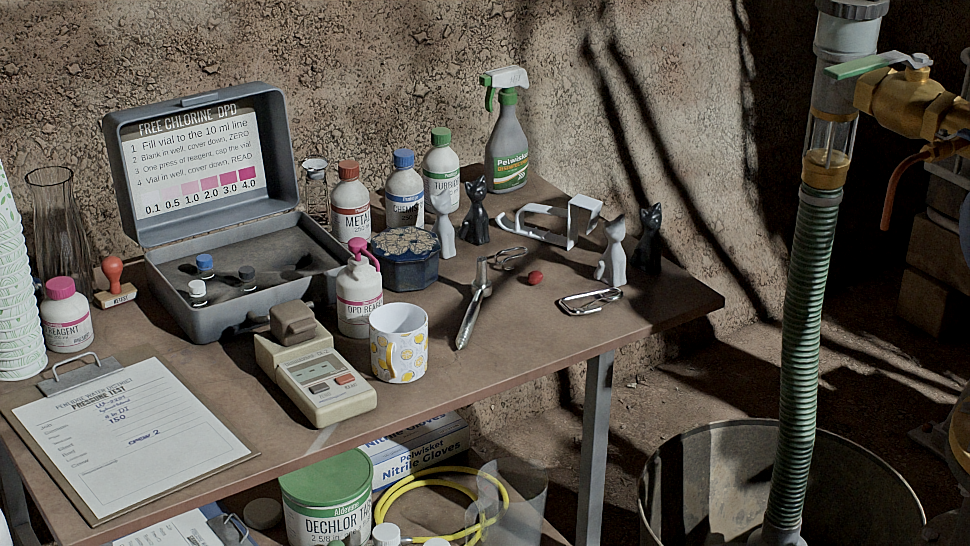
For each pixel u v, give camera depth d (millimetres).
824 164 2019
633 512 2728
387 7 2807
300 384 1740
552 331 1924
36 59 2500
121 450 1664
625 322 1947
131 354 1851
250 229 2071
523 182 2316
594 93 3158
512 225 2191
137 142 2007
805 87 3500
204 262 1946
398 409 1755
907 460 2888
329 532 2169
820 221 2068
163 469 1633
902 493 2324
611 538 2659
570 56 3133
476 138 2972
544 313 1966
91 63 2562
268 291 1898
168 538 2239
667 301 2000
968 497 1894
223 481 1623
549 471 2839
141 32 2579
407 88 2873
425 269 1999
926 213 3286
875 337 3309
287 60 2730
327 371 1765
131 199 1954
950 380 3153
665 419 3003
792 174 3498
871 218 3607
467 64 2953
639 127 3244
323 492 2151
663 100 3278
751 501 2553
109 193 2626
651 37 3267
